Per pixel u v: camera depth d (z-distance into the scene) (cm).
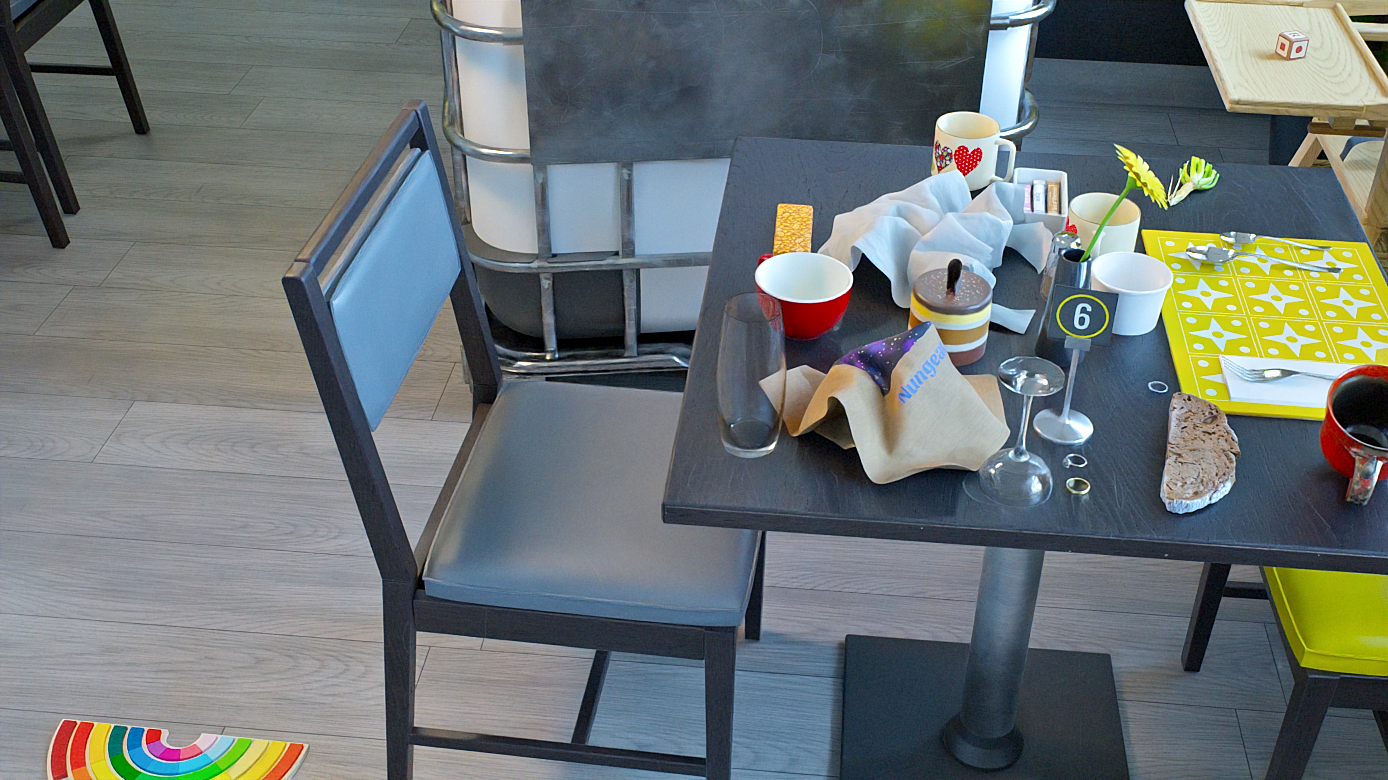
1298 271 182.1
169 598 242.1
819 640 236.6
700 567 181.4
